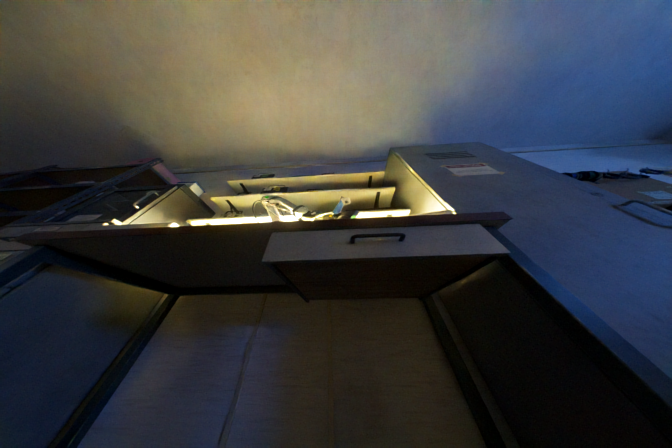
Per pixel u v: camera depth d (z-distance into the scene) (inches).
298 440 18.76
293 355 24.69
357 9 47.35
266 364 24.10
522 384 16.31
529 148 79.81
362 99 65.00
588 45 53.52
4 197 44.19
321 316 28.56
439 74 59.07
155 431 19.96
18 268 16.24
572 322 9.76
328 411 20.11
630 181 52.22
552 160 68.38
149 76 58.89
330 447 18.11
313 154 83.94
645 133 76.66
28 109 66.87
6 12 47.29
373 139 77.94
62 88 61.46
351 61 56.14
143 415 21.03
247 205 47.38
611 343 8.68
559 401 13.51
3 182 46.35
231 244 18.21
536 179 29.04
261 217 36.38
